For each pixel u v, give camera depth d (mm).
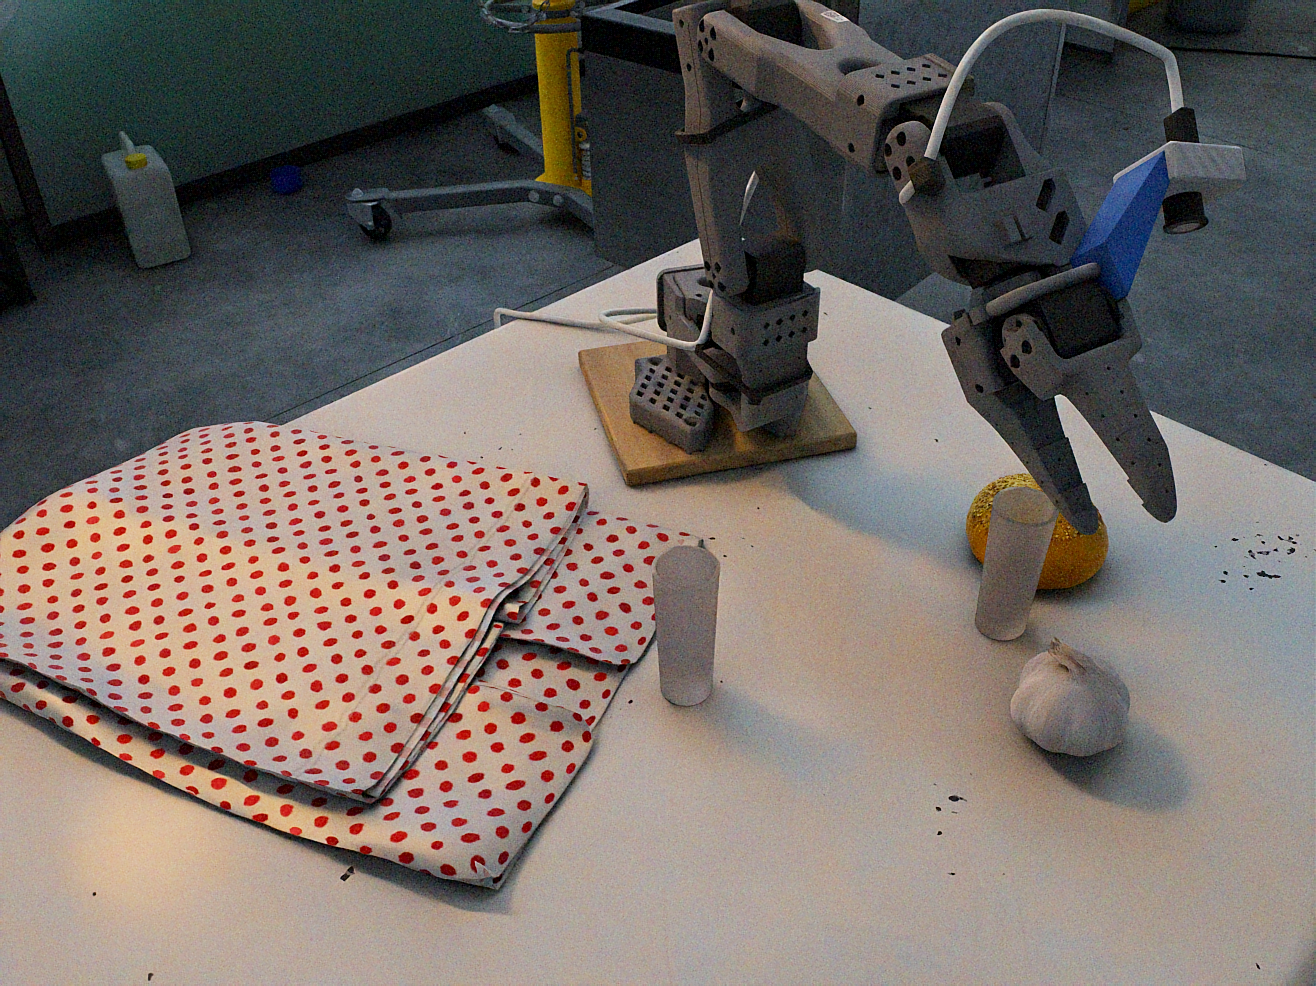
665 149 1596
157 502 656
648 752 524
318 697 541
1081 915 454
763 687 553
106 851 485
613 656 563
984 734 528
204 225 2994
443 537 632
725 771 514
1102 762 513
